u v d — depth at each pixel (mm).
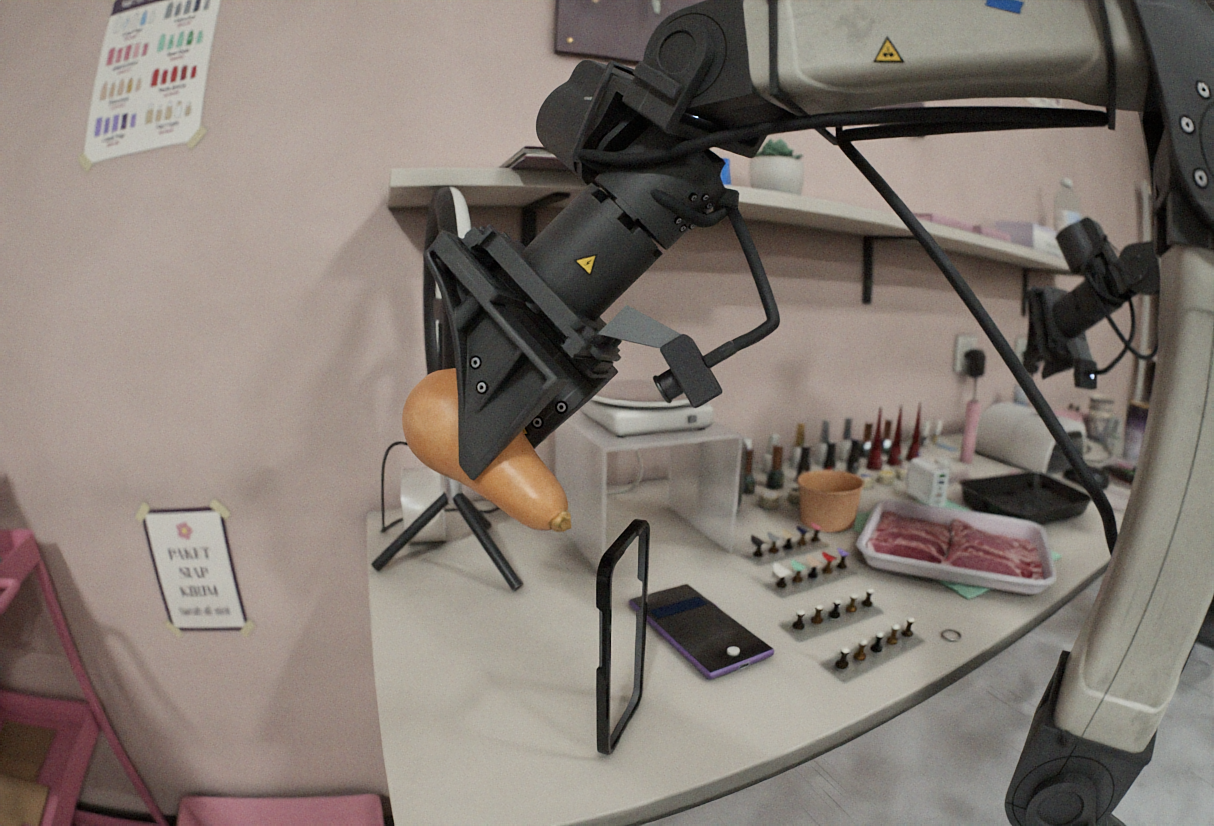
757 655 493
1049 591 558
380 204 739
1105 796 147
